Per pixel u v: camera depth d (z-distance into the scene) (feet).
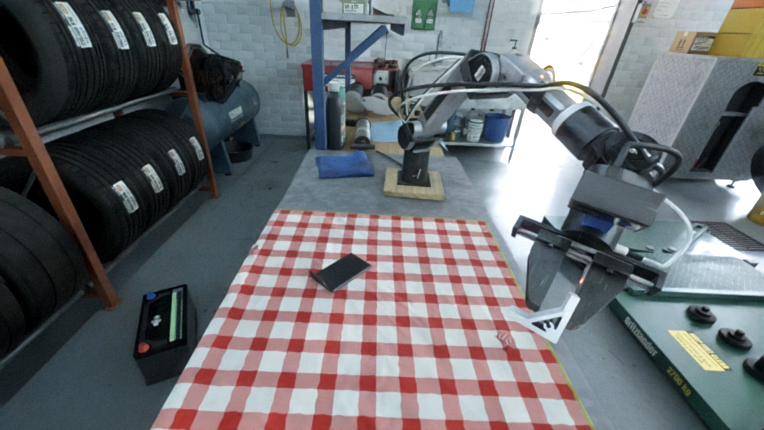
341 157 3.367
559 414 1.222
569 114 1.430
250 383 1.267
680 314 5.307
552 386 1.317
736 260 6.544
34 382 4.183
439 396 1.258
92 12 4.690
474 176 10.708
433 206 2.596
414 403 1.230
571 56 21.590
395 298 1.697
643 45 11.764
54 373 4.296
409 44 11.822
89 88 4.643
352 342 1.451
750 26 8.694
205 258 6.454
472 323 1.578
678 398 4.409
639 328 5.064
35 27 3.975
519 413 1.218
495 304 1.695
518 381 1.328
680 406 4.315
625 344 5.137
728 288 5.787
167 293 4.840
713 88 9.245
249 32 11.696
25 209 4.021
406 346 1.447
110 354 4.566
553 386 1.317
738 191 10.659
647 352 4.905
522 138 14.785
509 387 1.304
